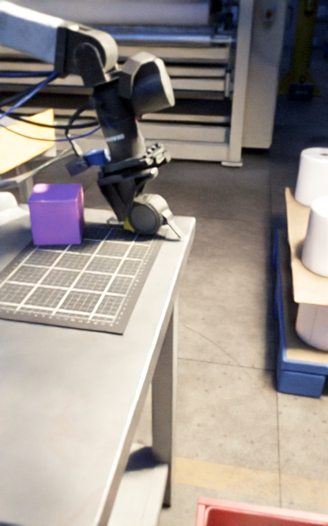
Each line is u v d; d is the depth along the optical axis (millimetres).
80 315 580
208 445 1360
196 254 2388
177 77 4279
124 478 1066
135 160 693
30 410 448
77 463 397
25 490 375
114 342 538
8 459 400
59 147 3799
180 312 1941
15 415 443
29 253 721
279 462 1314
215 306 1981
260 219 2776
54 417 441
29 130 1413
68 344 535
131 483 1055
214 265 2289
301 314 1516
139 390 473
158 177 3432
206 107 3892
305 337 1516
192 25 3519
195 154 3612
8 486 378
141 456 1118
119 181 709
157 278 663
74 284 643
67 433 425
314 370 1464
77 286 639
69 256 714
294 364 1467
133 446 1143
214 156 3592
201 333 1819
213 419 1444
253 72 3515
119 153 705
